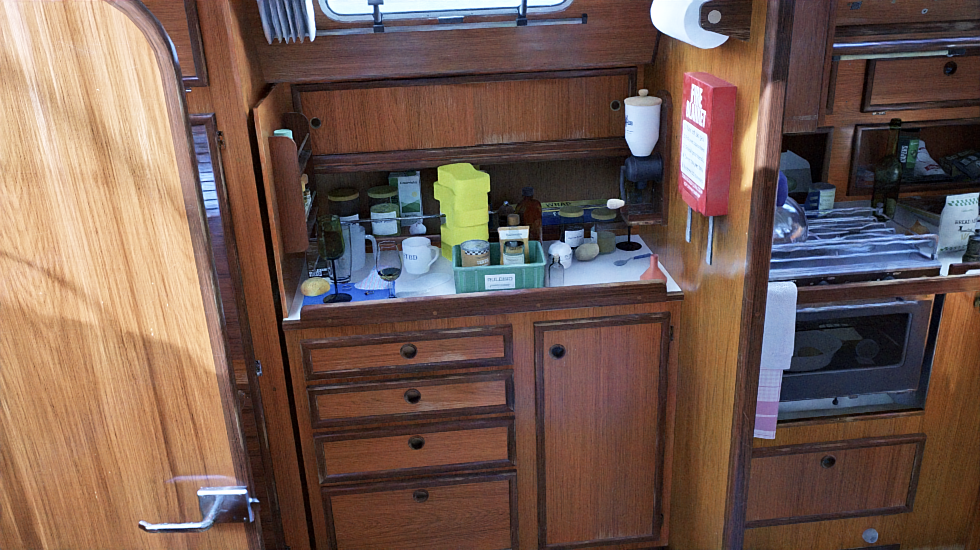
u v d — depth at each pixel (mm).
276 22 1945
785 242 2175
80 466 1260
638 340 2166
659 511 2375
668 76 2123
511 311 2089
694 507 2167
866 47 2173
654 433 2281
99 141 1070
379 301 2047
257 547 1315
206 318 1163
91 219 1110
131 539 1312
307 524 2324
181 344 1181
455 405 2183
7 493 1279
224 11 1795
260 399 2137
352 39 2090
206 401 1216
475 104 2357
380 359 2110
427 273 2304
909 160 2836
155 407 1220
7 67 1034
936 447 2346
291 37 2066
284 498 2277
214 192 1932
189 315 1164
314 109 2305
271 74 2149
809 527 2409
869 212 2645
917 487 2394
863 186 2776
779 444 2286
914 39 2192
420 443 2228
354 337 2079
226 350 1185
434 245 2475
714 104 1685
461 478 2264
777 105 1523
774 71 1498
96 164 1081
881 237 2137
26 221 1111
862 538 2445
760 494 2328
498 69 2212
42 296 1153
